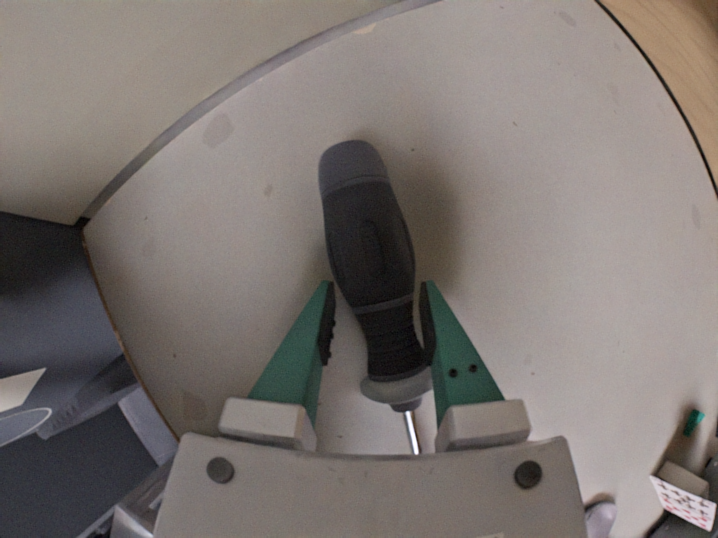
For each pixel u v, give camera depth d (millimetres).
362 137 139
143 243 139
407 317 113
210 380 134
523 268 134
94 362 400
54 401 398
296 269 136
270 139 140
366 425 132
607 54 140
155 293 137
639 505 120
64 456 534
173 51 96
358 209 107
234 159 140
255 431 67
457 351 90
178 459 50
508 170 137
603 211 135
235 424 68
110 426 845
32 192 90
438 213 136
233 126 141
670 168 135
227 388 134
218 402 134
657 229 133
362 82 140
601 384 130
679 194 134
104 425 817
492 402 72
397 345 109
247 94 141
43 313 174
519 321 133
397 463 52
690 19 64
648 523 116
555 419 129
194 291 137
